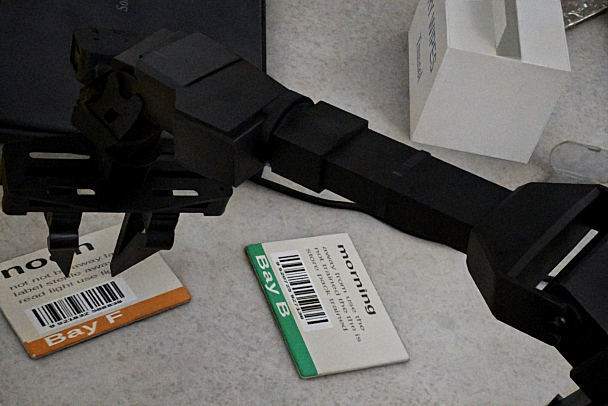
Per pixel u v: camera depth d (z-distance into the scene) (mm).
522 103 1171
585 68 1340
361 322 1040
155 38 837
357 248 1102
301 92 1220
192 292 1031
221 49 821
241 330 1016
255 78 799
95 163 912
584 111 1292
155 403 954
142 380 965
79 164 908
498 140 1202
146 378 967
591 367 668
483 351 1055
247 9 1239
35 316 976
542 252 695
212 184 932
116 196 901
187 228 1076
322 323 1031
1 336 965
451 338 1057
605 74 1341
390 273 1090
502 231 699
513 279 672
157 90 803
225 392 974
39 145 907
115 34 954
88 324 982
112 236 1045
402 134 1211
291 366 1003
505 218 708
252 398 975
